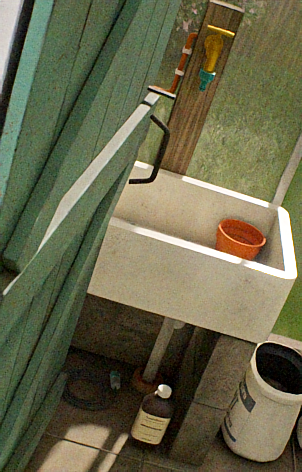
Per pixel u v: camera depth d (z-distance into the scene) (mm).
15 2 775
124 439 2306
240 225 2268
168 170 2268
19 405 1434
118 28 1058
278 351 2469
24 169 910
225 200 2264
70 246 1429
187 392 2288
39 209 975
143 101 1596
